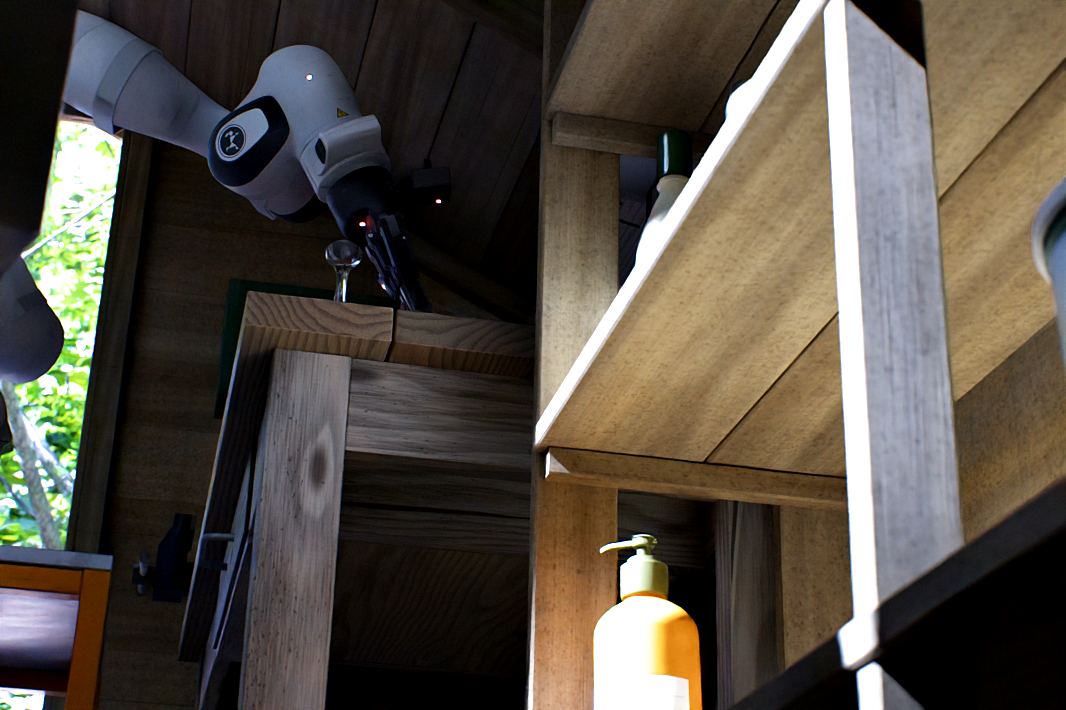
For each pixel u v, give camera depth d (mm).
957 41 934
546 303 1541
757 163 1051
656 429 1431
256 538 1534
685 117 1607
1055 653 739
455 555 1823
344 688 2587
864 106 868
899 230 843
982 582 656
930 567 775
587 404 1387
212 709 2467
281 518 1544
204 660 2532
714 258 1161
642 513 1850
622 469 1472
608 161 1615
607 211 1593
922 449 798
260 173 1965
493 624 2052
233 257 3008
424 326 1605
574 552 1455
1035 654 741
